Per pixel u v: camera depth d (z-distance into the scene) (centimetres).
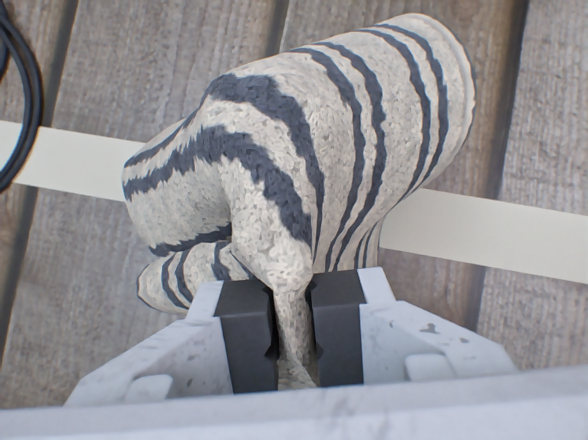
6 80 30.5
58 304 29.2
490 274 26.9
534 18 27.5
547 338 26.4
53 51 30.3
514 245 26.8
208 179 10.9
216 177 10.2
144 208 16.6
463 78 15.6
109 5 30.1
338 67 11.3
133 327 28.7
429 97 14.0
